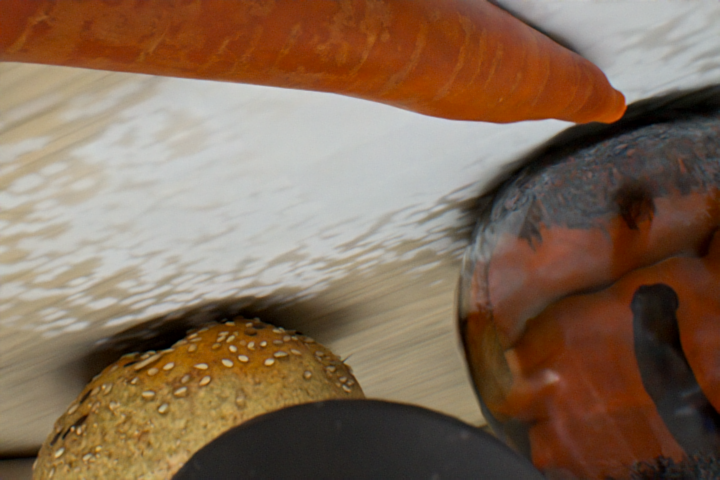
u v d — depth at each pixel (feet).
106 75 0.495
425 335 1.148
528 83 0.497
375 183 0.707
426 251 0.879
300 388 0.794
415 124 0.638
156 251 0.713
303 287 0.876
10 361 0.837
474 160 0.717
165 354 0.809
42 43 0.311
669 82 0.690
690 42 0.638
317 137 0.621
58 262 0.679
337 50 0.390
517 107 0.507
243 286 0.831
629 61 0.639
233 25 0.348
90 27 0.314
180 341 0.858
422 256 0.888
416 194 0.746
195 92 0.529
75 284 0.722
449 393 1.504
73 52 0.322
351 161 0.662
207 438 0.742
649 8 0.583
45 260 0.675
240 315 0.883
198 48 0.347
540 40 0.514
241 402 0.758
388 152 0.665
